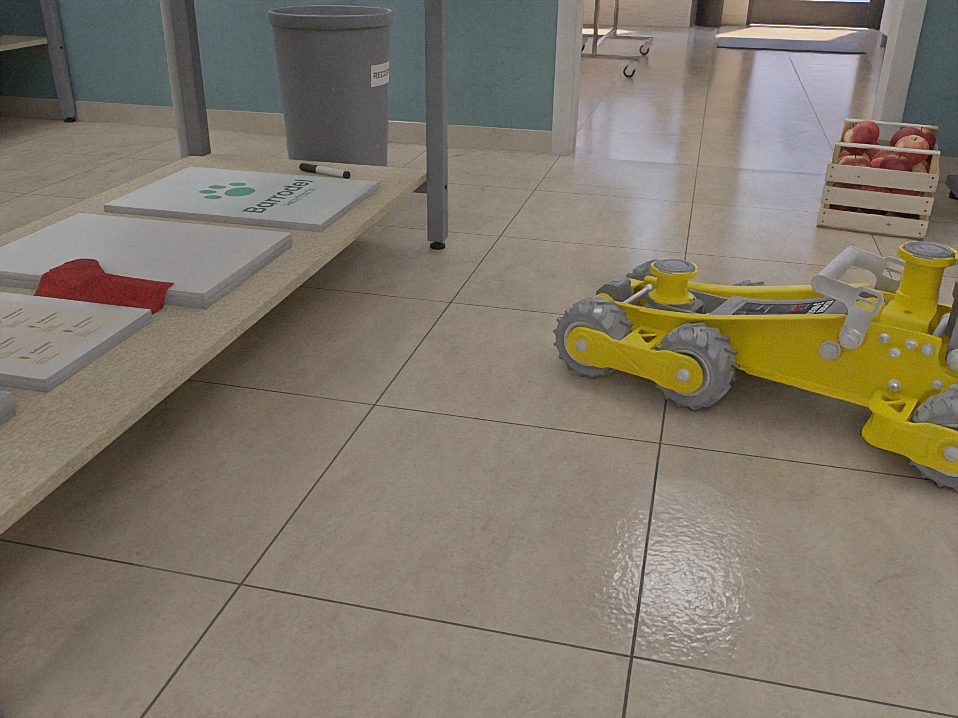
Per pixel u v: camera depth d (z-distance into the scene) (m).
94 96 3.377
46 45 3.287
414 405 1.443
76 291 1.345
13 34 3.351
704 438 1.362
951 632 0.993
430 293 1.881
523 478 1.257
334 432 1.363
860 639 0.981
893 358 1.298
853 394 1.350
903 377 1.299
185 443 1.328
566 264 2.053
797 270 2.039
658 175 2.802
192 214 1.709
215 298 1.344
